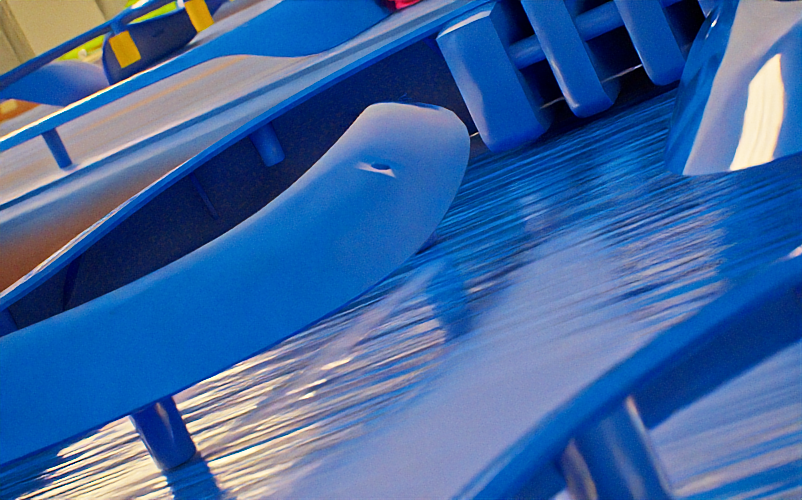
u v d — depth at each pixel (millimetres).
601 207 461
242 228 438
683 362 221
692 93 409
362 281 421
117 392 390
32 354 401
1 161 1543
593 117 572
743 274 360
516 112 555
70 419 387
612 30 547
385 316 457
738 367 234
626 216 438
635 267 397
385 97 617
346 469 358
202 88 1307
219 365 394
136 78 1196
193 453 416
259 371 462
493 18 552
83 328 404
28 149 1529
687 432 296
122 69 1784
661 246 403
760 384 300
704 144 373
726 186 422
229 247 428
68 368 396
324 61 1120
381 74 604
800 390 290
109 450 461
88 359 397
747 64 370
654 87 569
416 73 609
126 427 472
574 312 385
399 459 348
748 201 405
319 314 408
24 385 395
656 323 356
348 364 433
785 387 294
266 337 400
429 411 368
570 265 422
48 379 395
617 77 566
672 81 544
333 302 412
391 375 404
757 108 355
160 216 627
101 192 1180
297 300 411
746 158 350
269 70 1201
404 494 329
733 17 415
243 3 2410
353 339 449
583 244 432
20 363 400
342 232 437
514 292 424
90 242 578
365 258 430
